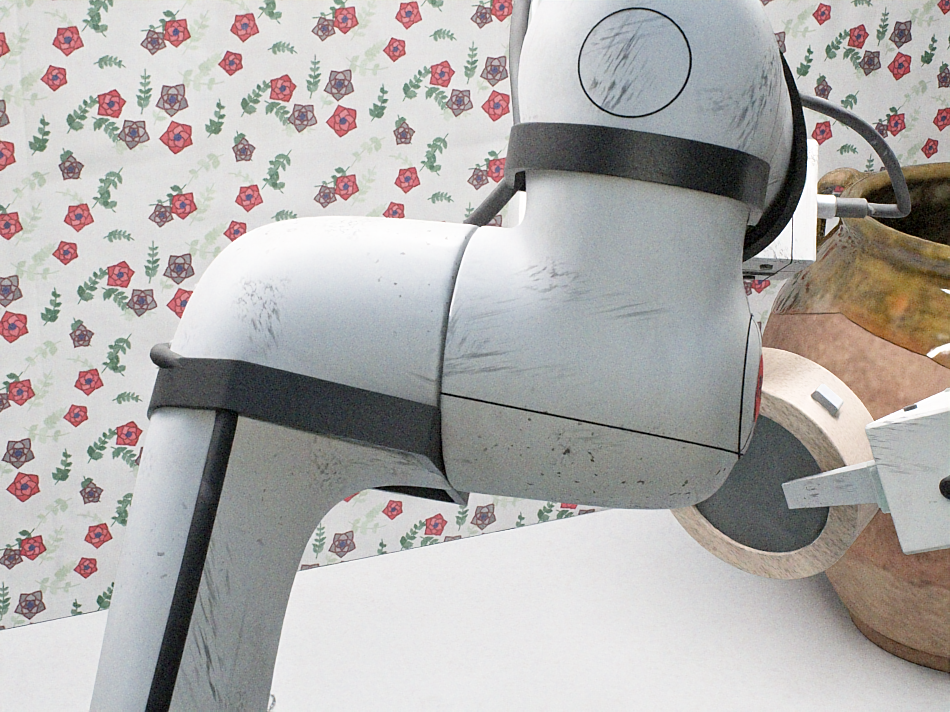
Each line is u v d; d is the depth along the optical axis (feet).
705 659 4.039
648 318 1.701
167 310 3.998
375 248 1.788
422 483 1.828
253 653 1.774
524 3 2.175
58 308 3.892
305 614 4.182
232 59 3.864
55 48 3.700
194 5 3.790
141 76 3.794
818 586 4.348
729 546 3.053
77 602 4.151
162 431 1.763
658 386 1.698
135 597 1.715
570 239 1.718
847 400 2.897
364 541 4.418
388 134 4.074
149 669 1.691
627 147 1.698
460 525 4.519
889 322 3.658
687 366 1.698
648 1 1.730
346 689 3.900
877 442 2.606
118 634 1.716
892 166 2.749
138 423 4.061
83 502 4.071
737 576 4.384
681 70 1.711
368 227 1.821
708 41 1.721
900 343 3.628
